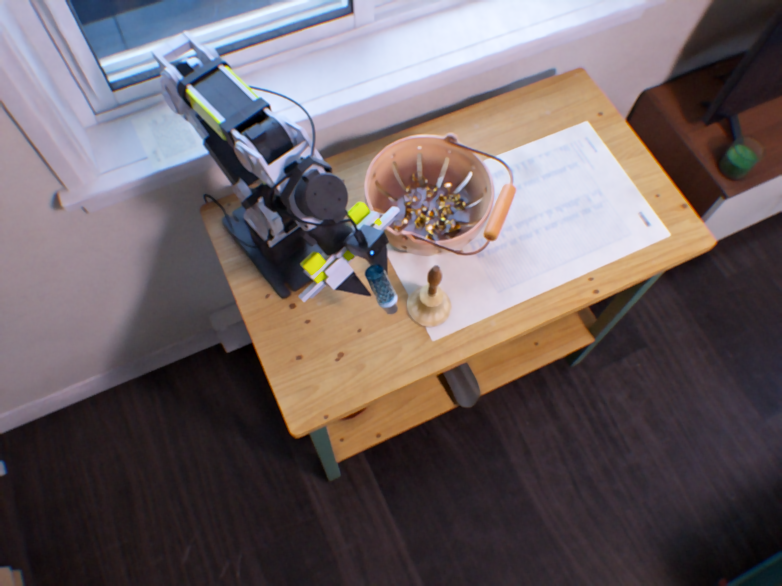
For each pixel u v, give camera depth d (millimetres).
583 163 1329
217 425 1886
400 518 1792
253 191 1067
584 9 1375
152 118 1224
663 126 1788
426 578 1730
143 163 1182
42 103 976
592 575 1743
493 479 1843
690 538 1788
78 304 1495
